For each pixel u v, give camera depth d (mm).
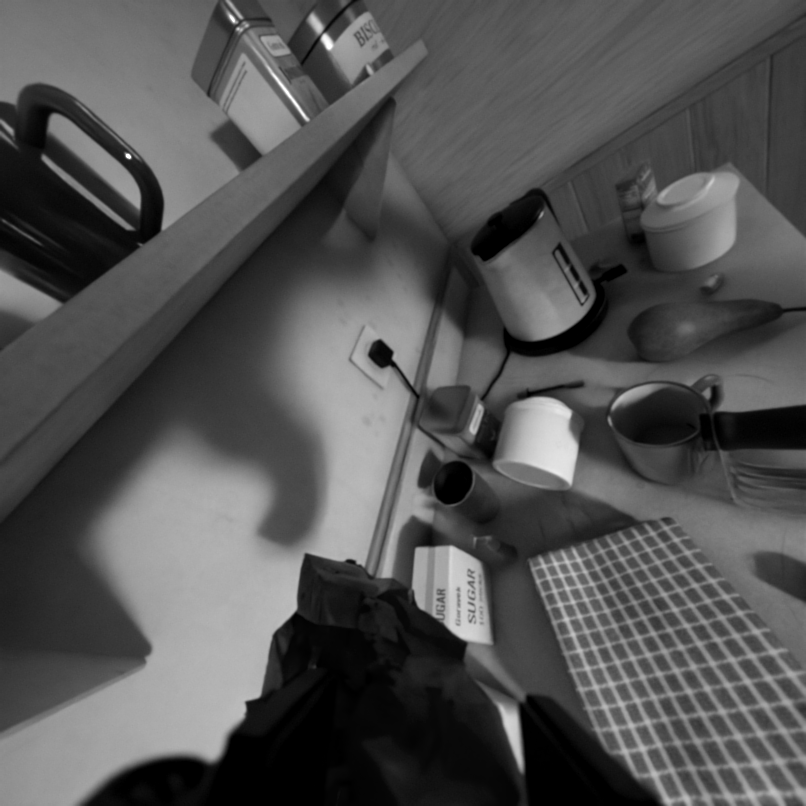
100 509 241
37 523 217
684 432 343
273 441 359
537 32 540
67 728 207
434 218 838
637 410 345
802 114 538
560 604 275
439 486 446
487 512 424
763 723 184
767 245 404
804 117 540
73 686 173
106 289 109
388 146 458
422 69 612
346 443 439
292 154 194
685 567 246
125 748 223
